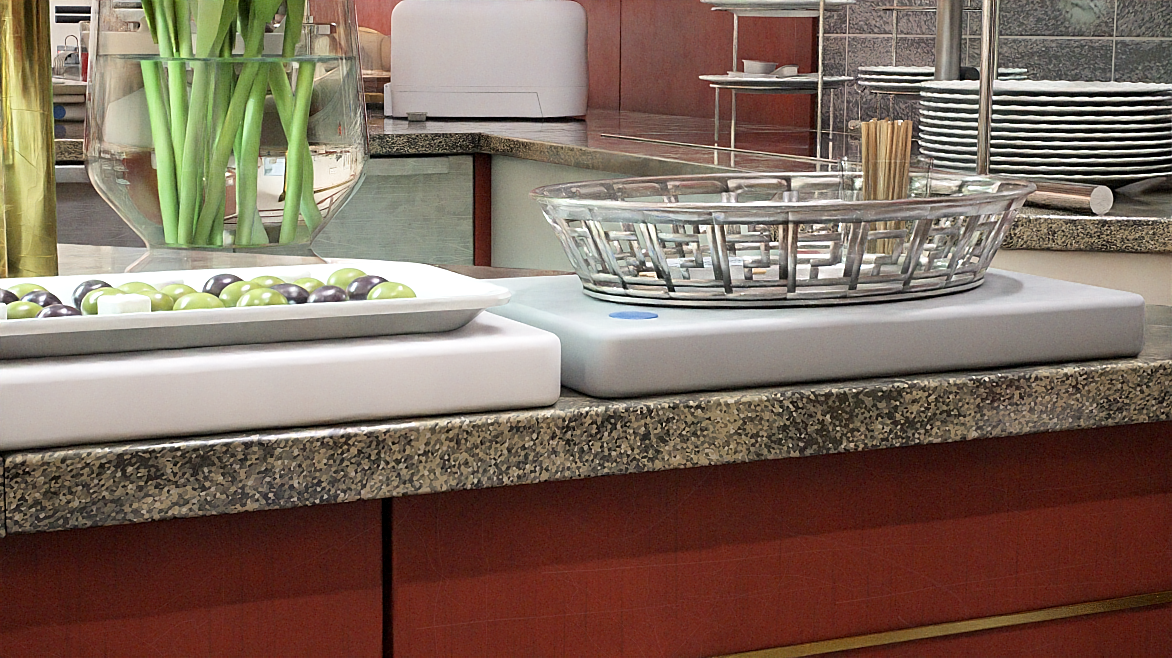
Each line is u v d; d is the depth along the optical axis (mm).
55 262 1005
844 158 2425
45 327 754
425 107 3388
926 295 957
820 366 901
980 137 1869
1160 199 1897
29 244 994
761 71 2764
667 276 913
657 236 902
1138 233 1718
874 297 937
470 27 3365
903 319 918
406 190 2992
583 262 934
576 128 3132
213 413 776
